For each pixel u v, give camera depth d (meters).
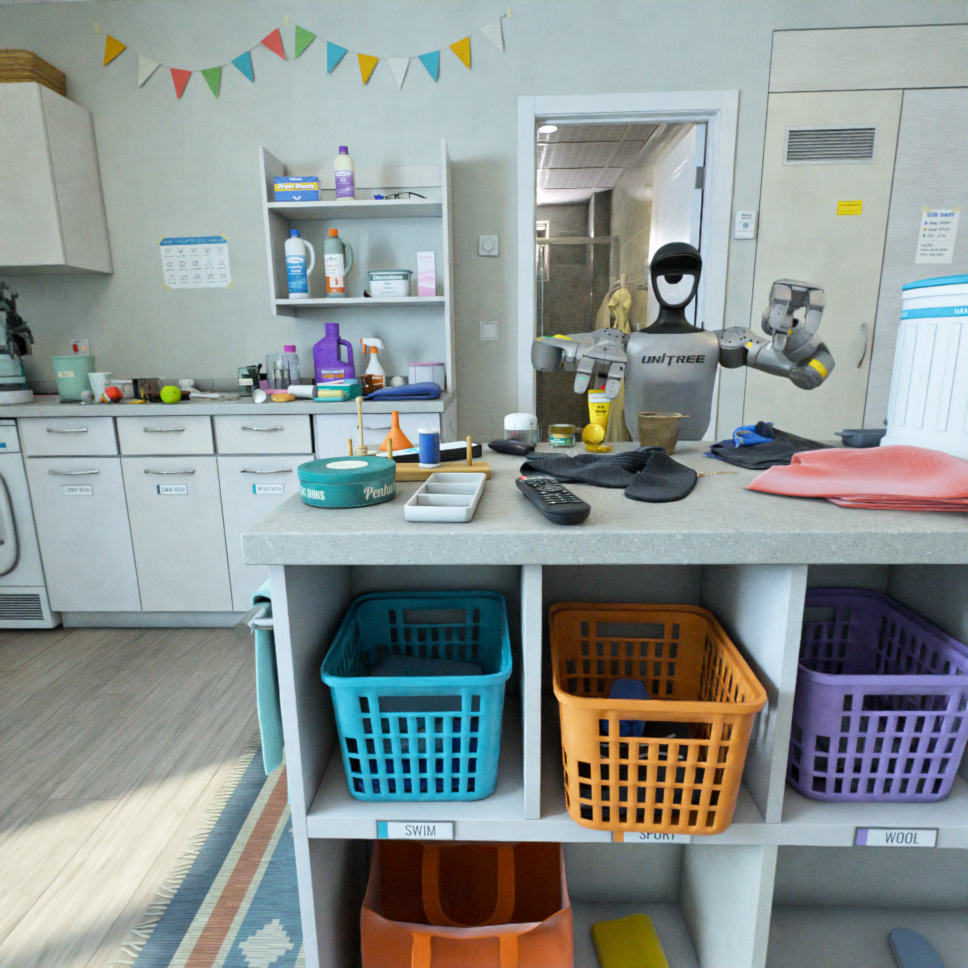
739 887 0.831
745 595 0.804
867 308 2.681
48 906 1.265
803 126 2.534
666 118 2.590
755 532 0.647
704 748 0.859
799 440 1.102
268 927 1.206
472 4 2.484
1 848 1.414
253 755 1.724
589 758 0.707
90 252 2.607
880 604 0.943
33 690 2.072
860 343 2.714
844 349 2.722
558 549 0.659
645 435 1.072
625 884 1.115
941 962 0.991
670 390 1.403
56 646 2.378
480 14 2.491
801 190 2.589
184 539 2.363
